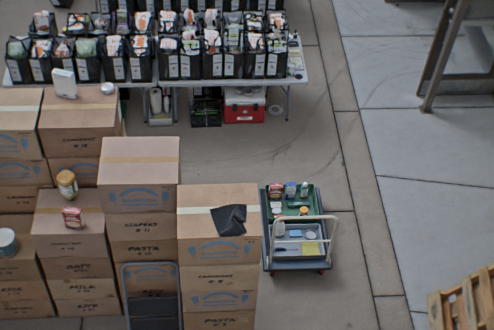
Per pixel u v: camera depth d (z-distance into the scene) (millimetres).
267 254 5711
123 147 4298
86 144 4528
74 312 5402
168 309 5072
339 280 5804
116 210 4299
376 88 7491
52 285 5067
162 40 6351
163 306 5046
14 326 5391
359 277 5832
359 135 6989
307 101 7303
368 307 5639
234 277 4192
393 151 6856
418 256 6005
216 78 6569
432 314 5507
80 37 6429
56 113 4479
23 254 4789
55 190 4806
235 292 4369
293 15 8338
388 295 5729
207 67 6449
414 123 7142
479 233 6204
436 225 6245
